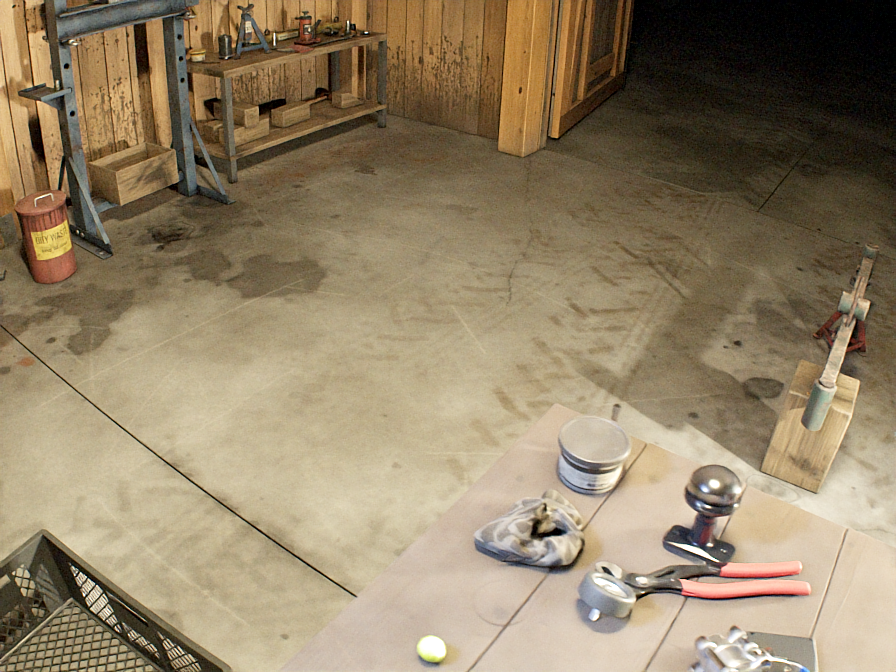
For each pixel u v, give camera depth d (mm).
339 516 1928
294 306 2814
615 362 2589
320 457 2117
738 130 5236
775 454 2065
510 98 4215
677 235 3531
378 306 2839
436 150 4392
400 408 2326
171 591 1670
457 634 735
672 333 2768
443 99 4710
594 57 5120
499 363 2555
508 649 721
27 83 3089
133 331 2619
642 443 1004
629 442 910
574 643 729
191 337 2604
